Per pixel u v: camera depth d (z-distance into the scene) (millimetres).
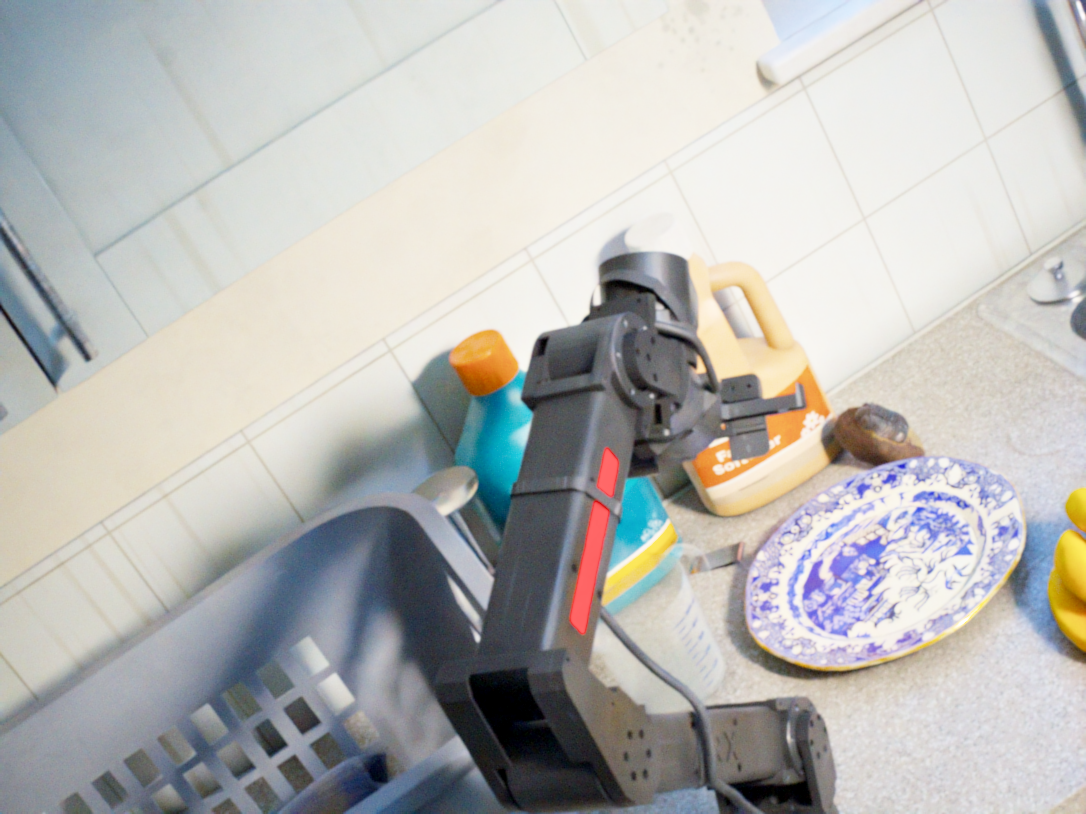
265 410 1658
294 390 1660
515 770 1065
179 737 1742
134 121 1211
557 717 1021
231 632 1523
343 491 1704
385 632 1556
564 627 1046
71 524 1635
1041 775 1312
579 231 1687
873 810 1365
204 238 1249
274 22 1218
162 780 1535
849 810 1377
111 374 1598
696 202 1714
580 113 1652
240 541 1688
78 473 1620
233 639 1525
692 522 1768
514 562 1080
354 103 1249
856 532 1629
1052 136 1817
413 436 1707
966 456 1651
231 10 1205
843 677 1499
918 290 1830
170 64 1205
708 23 1659
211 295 1265
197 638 1516
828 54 1673
